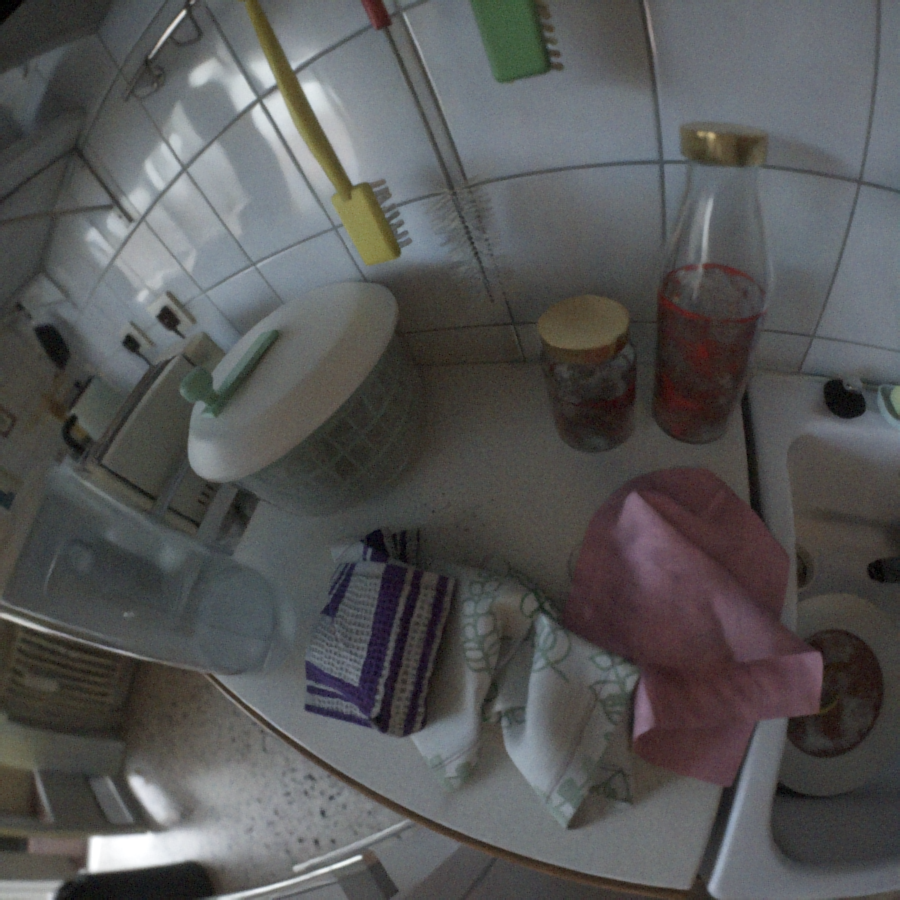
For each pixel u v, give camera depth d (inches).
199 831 33.25
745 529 9.26
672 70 4.91
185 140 7.87
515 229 10.48
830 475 11.78
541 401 14.26
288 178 9.75
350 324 9.88
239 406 9.49
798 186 6.07
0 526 3.46
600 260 10.65
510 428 13.99
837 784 7.86
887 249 5.95
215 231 12.16
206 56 5.00
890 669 9.31
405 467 14.50
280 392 9.03
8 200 4.87
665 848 5.75
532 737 7.21
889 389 9.23
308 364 9.31
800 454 11.53
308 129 6.18
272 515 15.51
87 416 21.56
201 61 5.12
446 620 9.62
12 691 25.82
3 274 9.19
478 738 8.06
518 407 14.43
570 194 8.92
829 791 7.84
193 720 45.12
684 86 5.17
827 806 7.09
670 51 4.49
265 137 8.18
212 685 48.07
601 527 10.75
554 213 9.63
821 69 3.18
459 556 11.81
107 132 6.56
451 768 7.96
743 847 5.07
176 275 15.02
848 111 3.67
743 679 7.38
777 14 2.57
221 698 46.34
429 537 12.50
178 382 14.06
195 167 9.08
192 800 36.63
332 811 33.75
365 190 8.02
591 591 9.93
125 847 30.76
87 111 5.24
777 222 7.25
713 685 7.58
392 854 19.09
